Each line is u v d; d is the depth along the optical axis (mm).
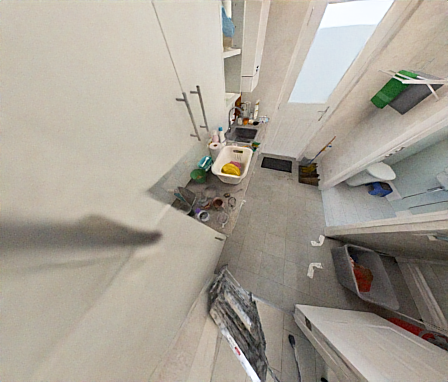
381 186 1749
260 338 653
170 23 250
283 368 905
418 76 886
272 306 1115
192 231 223
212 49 406
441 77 873
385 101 1074
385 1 884
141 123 256
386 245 1152
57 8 132
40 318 57
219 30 411
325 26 1050
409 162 1666
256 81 1318
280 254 1382
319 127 1798
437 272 1036
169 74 283
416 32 907
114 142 220
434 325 942
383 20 942
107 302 91
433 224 700
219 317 573
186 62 320
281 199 1850
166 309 232
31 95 133
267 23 1081
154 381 291
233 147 1028
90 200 62
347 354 624
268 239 1490
